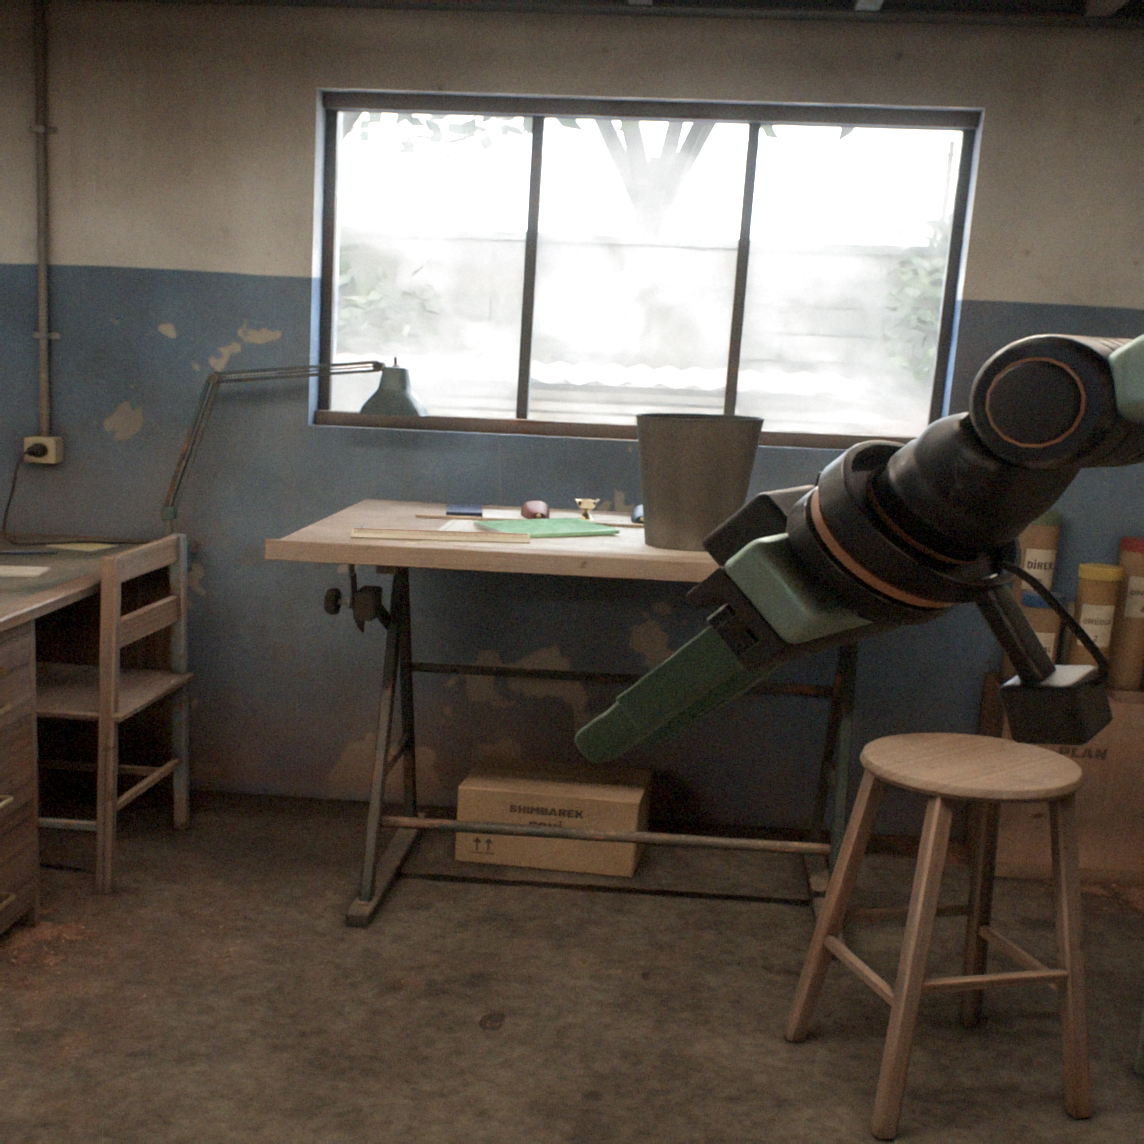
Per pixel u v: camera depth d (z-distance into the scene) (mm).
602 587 3508
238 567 3567
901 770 2199
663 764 3592
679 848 3425
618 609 3517
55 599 2747
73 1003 2525
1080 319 3292
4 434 3540
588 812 3206
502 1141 2149
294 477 3508
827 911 2416
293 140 3339
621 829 3202
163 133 3358
